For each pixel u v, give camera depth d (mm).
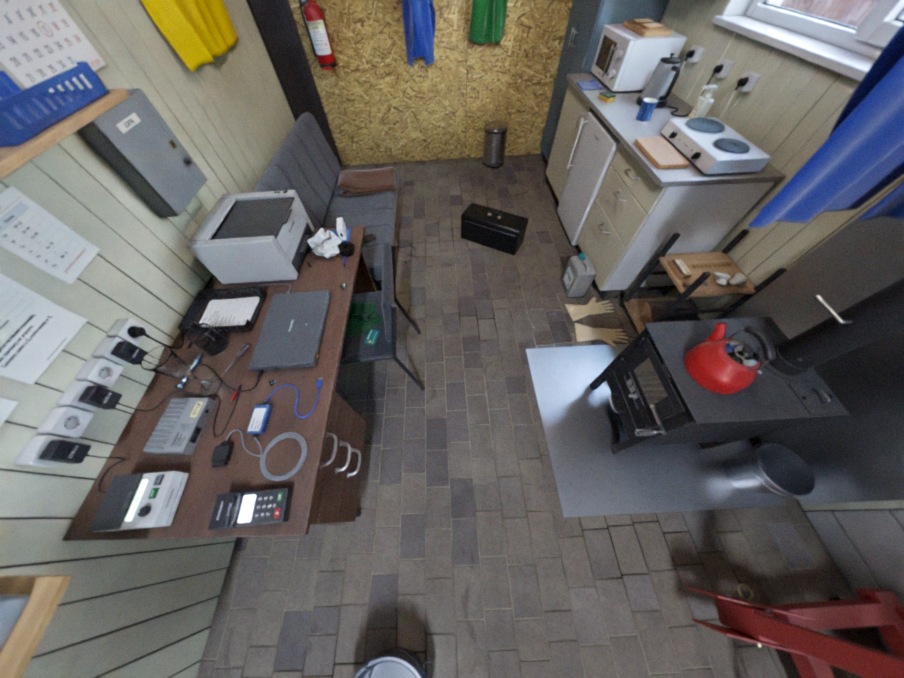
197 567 1128
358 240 1365
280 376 977
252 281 1226
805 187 780
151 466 829
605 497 1370
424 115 2914
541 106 2881
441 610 1173
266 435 866
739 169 1296
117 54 928
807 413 935
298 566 1274
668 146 1447
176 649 1019
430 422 1611
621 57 1796
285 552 1305
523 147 3207
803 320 1245
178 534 732
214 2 1321
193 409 884
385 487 1438
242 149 1524
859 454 1084
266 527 733
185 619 1064
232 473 810
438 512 1368
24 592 520
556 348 1839
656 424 1140
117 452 855
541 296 2086
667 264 1572
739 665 1045
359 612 1180
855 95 667
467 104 2848
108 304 878
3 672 461
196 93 1241
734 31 1458
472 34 2367
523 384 1713
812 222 1217
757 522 1286
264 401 928
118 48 931
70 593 746
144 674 908
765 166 1349
